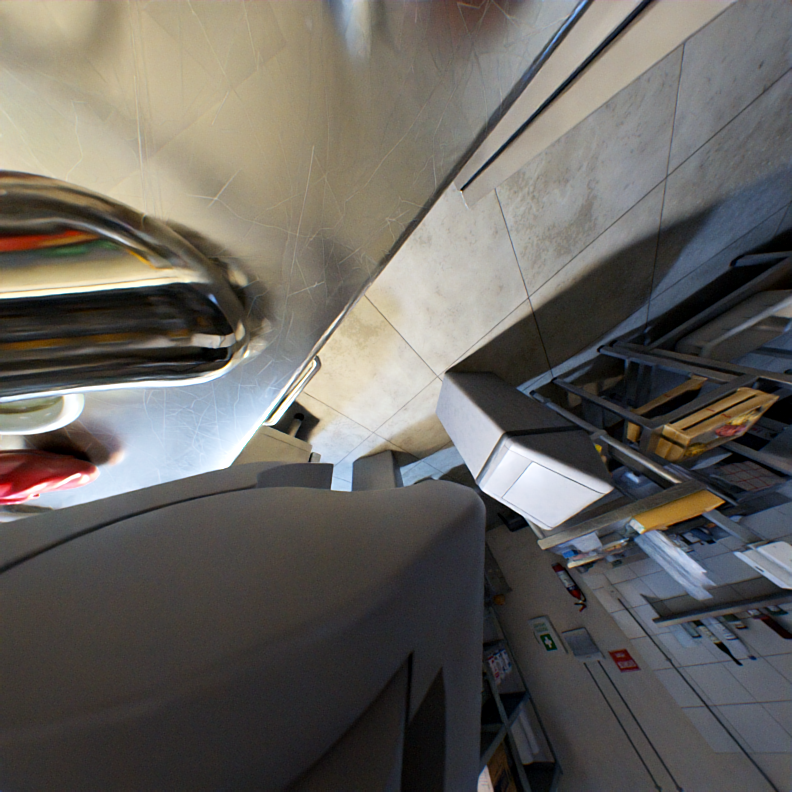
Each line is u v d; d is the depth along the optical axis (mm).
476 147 79
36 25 50
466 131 75
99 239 50
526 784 1210
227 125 65
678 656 1717
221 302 76
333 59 61
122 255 53
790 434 834
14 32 50
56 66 54
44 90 56
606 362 1330
